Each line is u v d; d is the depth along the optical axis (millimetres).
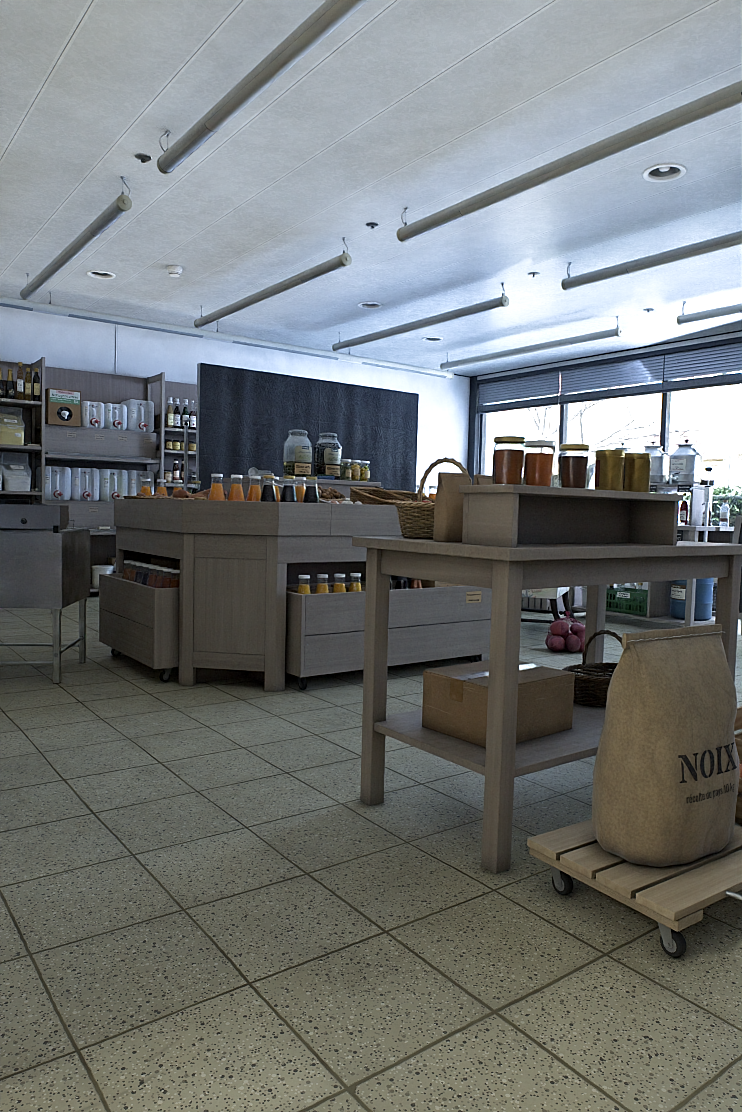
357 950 1439
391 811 2118
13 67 2952
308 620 3423
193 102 3205
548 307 6303
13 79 3039
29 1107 1030
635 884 1487
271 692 3449
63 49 2830
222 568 3468
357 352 8344
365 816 2079
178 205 4335
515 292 5901
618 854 1591
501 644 1734
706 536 5545
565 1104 1065
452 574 1881
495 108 3195
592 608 2724
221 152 3665
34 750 2547
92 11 2602
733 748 1631
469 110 3218
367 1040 1190
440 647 3911
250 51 2829
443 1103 1063
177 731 2814
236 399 5251
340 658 3542
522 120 3288
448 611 3927
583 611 6335
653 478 5988
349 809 2125
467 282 5679
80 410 6556
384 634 2140
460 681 1991
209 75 2996
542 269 5321
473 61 2858
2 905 1558
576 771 2485
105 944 1432
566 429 8631
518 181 3583
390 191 4079
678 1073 1128
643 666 1556
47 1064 1113
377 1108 1051
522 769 1797
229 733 2808
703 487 5747
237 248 5050
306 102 3188
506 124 3327
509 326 6990
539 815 2114
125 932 1476
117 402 7032
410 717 2205
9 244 5043
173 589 3532
